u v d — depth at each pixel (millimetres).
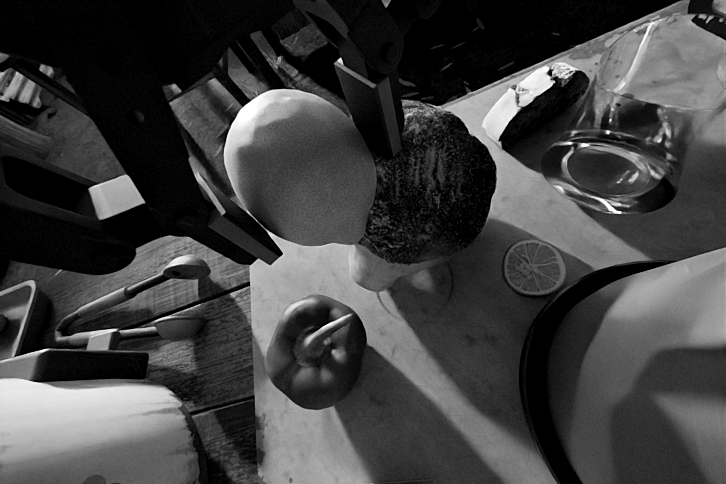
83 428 199
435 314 256
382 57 87
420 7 85
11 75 2834
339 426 249
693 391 79
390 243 190
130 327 375
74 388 227
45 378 225
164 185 69
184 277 354
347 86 107
